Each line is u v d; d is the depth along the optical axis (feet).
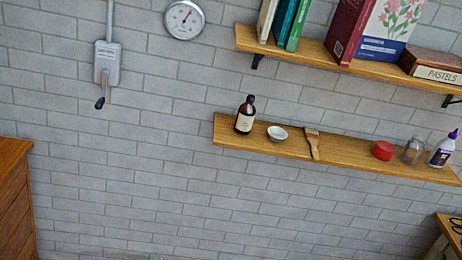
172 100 4.406
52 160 4.865
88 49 4.028
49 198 5.242
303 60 3.487
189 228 5.659
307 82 4.315
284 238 5.840
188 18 3.811
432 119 4.645
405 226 5.750
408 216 5.626
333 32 3.709
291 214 5.541
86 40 3.971
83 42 3.983
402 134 4.764
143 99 4.389
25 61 4.088
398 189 5.306
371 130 4.718
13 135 4.631
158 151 4.824
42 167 4.927
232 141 4.059
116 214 5.452
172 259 6.064
